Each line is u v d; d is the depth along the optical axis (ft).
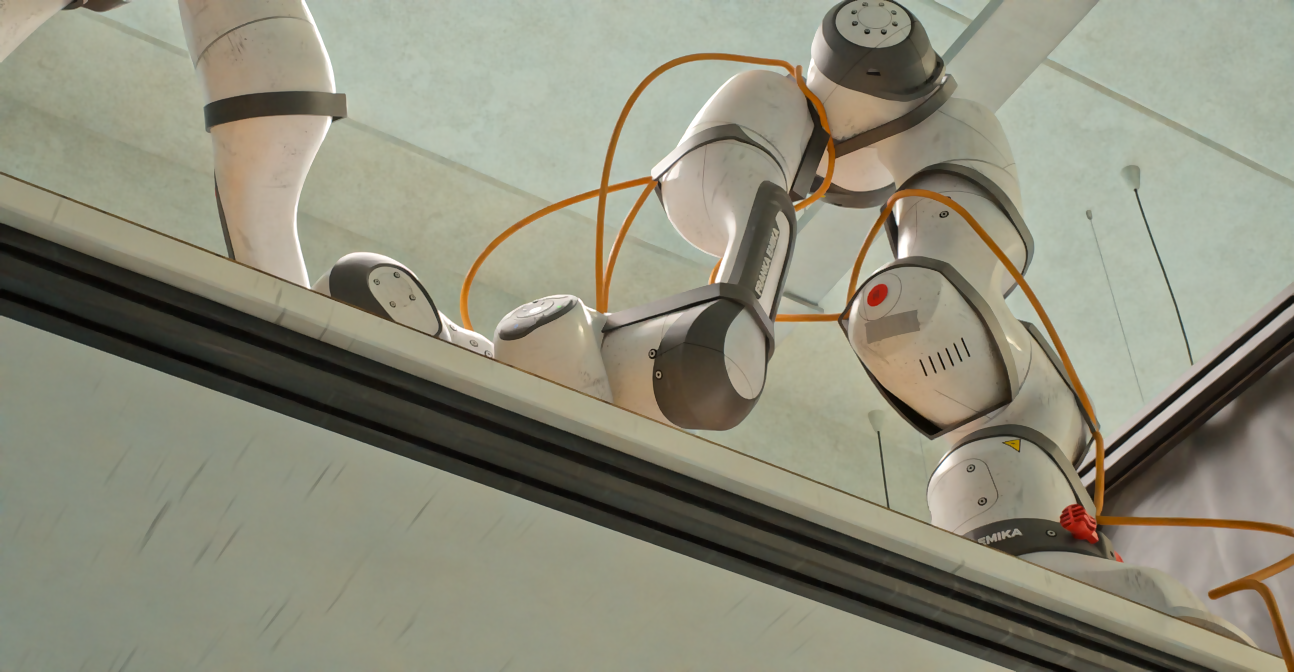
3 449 3.169
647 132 17.377
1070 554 4.075
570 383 4.449
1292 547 5.724
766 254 4.787
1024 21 14.291
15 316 2.778
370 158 17.655
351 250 18.190
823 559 3.237
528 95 17.064
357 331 2.960
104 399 3.070
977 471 4.339
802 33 16.504
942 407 4.622
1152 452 6.377
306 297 2.951
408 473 3.205
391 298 4.529
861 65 5.158
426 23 16.469
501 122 17.307
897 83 5.169
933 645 3.579
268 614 3.527
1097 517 4.402
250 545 3.365
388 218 18.233
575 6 16.314
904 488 20.284
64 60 16.822
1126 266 18.608
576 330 4.477
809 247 16.107
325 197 18.035
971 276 4.639
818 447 19.972
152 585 3.461
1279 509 5.836
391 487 3.235
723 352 4.475
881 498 19.959
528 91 17.029
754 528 3.196
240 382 2.891
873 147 5.357
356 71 16.879
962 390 4.569
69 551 3.384
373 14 16.403
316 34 4.895
